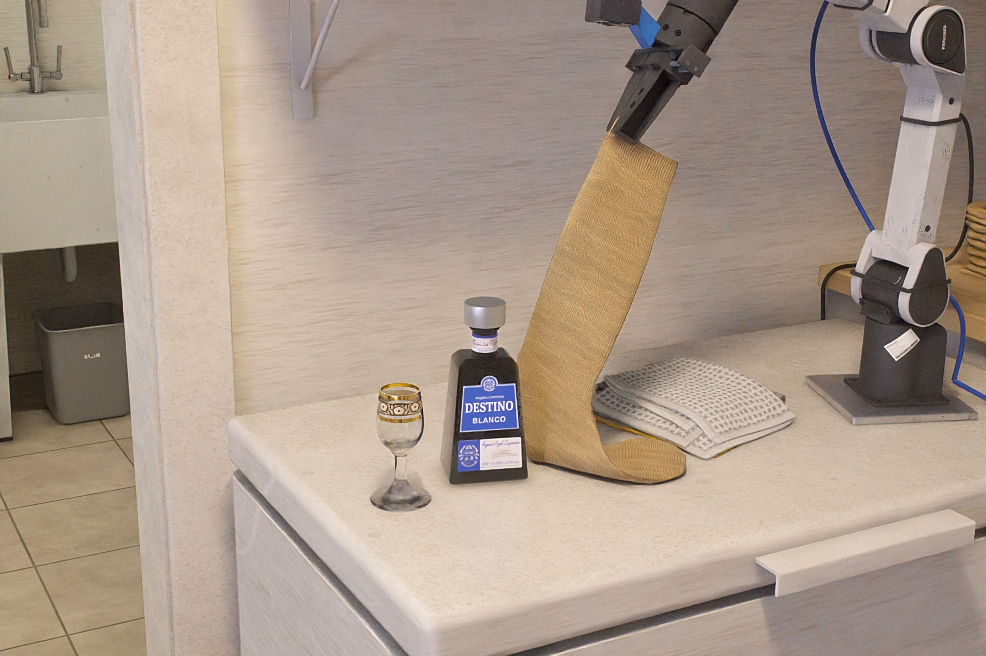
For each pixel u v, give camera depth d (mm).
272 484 1399
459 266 1716
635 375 1553
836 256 2013
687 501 1314
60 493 3393
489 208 1714
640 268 1347
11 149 3497
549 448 1376
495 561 1189
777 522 1271
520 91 1691
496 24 1651
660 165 1344
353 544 1226
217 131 1507
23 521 3238
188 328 1552
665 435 1447
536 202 1745
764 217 1929
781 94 1885
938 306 1523
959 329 1777
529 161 1724
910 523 1317
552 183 1748
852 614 1332
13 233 3566
